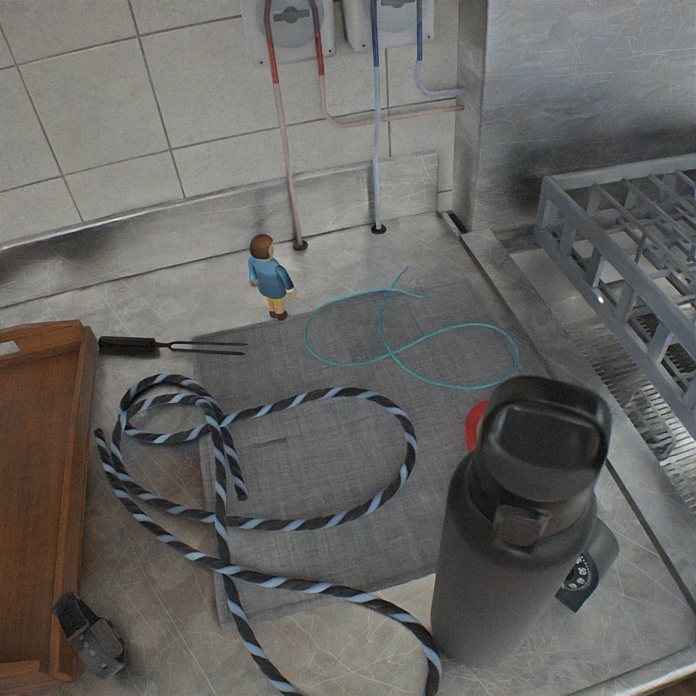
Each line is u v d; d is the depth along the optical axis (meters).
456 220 0.875
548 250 0.746
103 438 0.581
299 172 0.772
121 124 0.662
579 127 0.719
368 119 0.705
